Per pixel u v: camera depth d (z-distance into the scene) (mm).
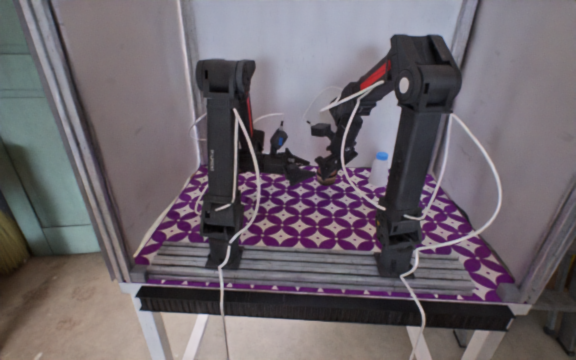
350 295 619
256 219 839
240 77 534
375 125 1068
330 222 834
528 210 640
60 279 1561
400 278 619
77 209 1589
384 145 1095
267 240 762
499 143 736
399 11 897
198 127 1062
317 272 633
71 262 1668
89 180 519
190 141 1025
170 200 894
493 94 775
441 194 981
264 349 1257
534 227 619
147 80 732
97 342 1268
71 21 489
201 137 1087
